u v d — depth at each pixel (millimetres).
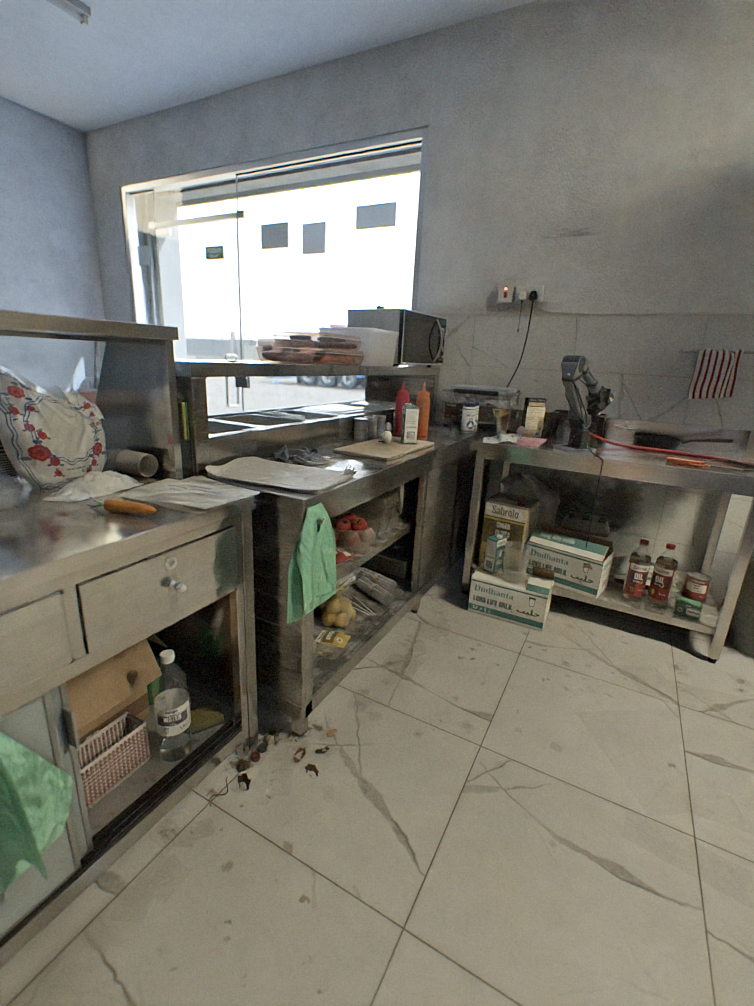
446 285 2910
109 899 1065
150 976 938
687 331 2385
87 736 1260
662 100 2227
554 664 1990
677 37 2152
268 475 1442
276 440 1759
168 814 1266
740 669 2020
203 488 1284
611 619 2374
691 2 2104
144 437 1425
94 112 3737
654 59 2208
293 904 1073
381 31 2651
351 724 1609
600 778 1445
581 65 2343
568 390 2060
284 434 1793
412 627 2214
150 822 1160
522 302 2675
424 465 2003
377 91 2842
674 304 2385
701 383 2343
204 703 1506
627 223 2401
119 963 955
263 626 1455
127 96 3474
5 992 904
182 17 2619
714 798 1396
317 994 924
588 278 2539
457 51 2589
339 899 1088
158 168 3797
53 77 3274
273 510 1321
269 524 1341
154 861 1148
